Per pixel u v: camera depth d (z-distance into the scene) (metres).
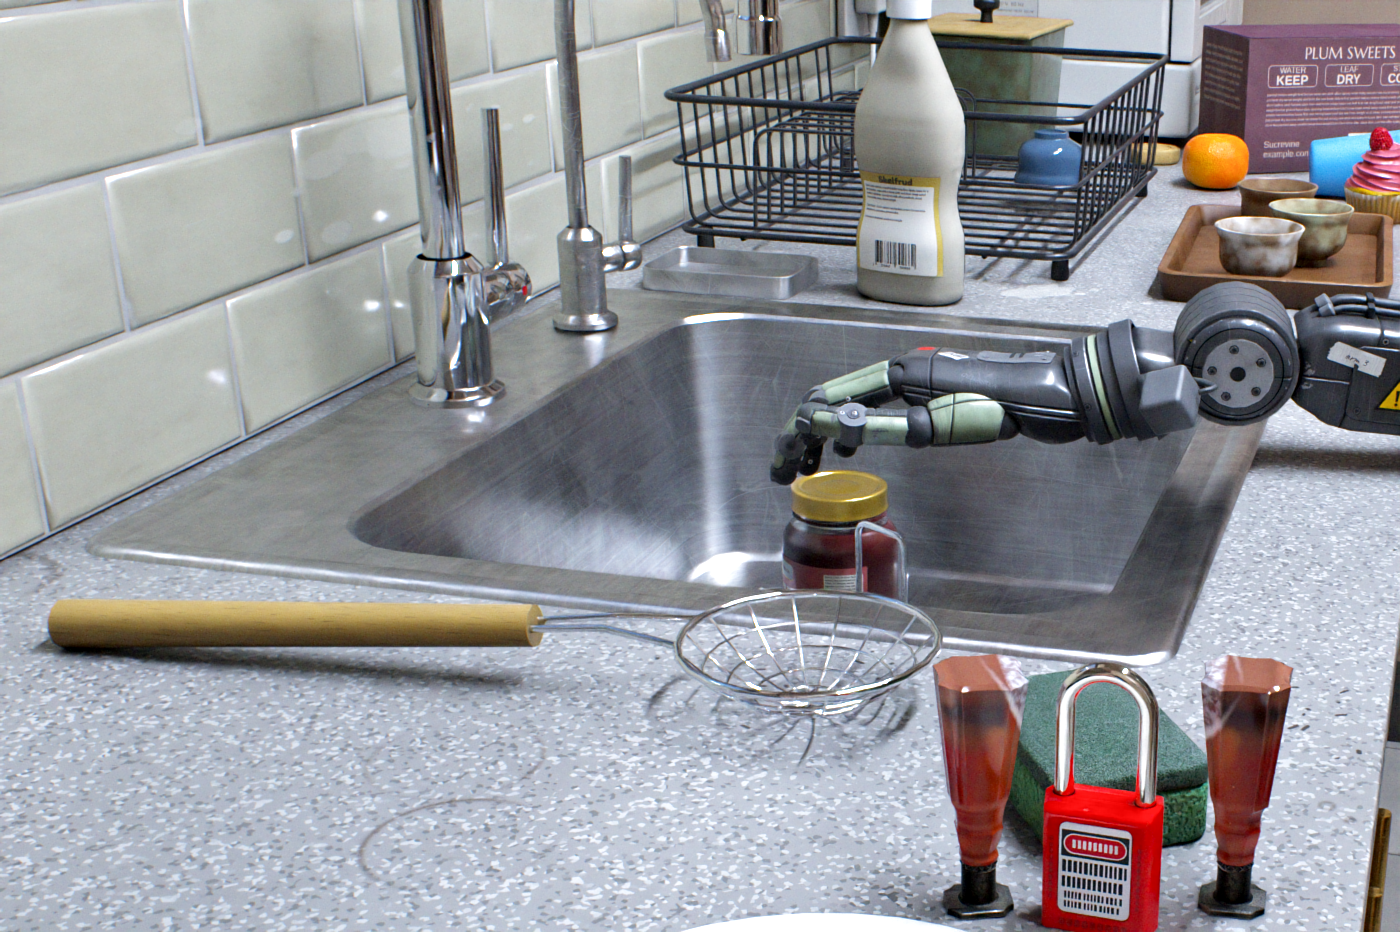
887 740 0.726
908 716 0.745
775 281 1.352
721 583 1.309
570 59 1.197
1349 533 0.951
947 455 1.310
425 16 1.022
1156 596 0.861
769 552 1.355
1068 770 0.594
